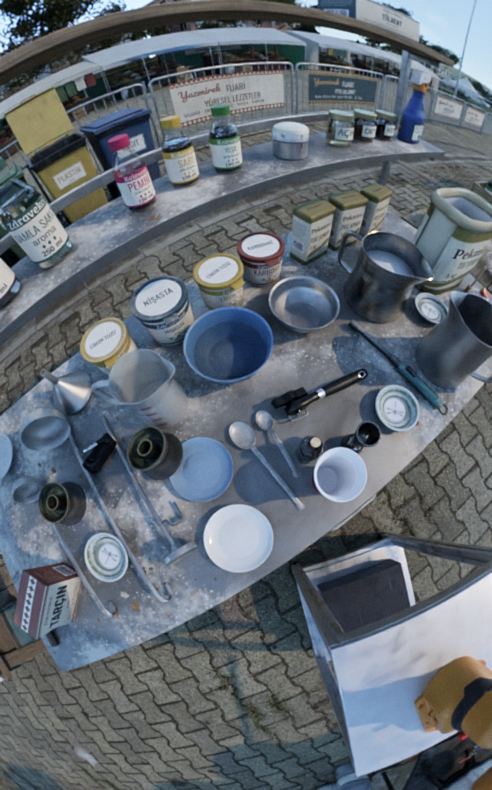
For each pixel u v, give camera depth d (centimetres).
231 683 96.9
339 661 36.7
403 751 24.2
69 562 47.2
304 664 97.1
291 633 103.3
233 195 33.1
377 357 54.5
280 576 112.6
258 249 55.3
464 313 43.5
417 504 115.0
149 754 79.2
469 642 32.8
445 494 114.5
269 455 50.6
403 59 20.2
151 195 31.5
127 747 81.0
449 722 20.2
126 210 33.8
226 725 87.6
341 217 54.9
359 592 85.5
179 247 184.1
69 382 54.3
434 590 100.1
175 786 66.6
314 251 61.1
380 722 29.7
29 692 93.2
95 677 99.7
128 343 53.0
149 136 156.8
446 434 123.4
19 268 33.1
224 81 185.3
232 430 52.2
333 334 57.2
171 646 105.3
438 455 120.7
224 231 185.0
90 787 58.0
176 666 101.5
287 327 54.8
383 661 35.3
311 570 100.0
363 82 213.1
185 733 86.4
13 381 162.5
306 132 30.2
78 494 51.1
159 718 90.3
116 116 131.8
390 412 49.8
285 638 102.8
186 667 101.1
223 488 48.2
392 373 53.1
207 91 193.0
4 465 55.2
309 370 55.0
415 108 29.2
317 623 51.1
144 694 96.1
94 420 56.4
